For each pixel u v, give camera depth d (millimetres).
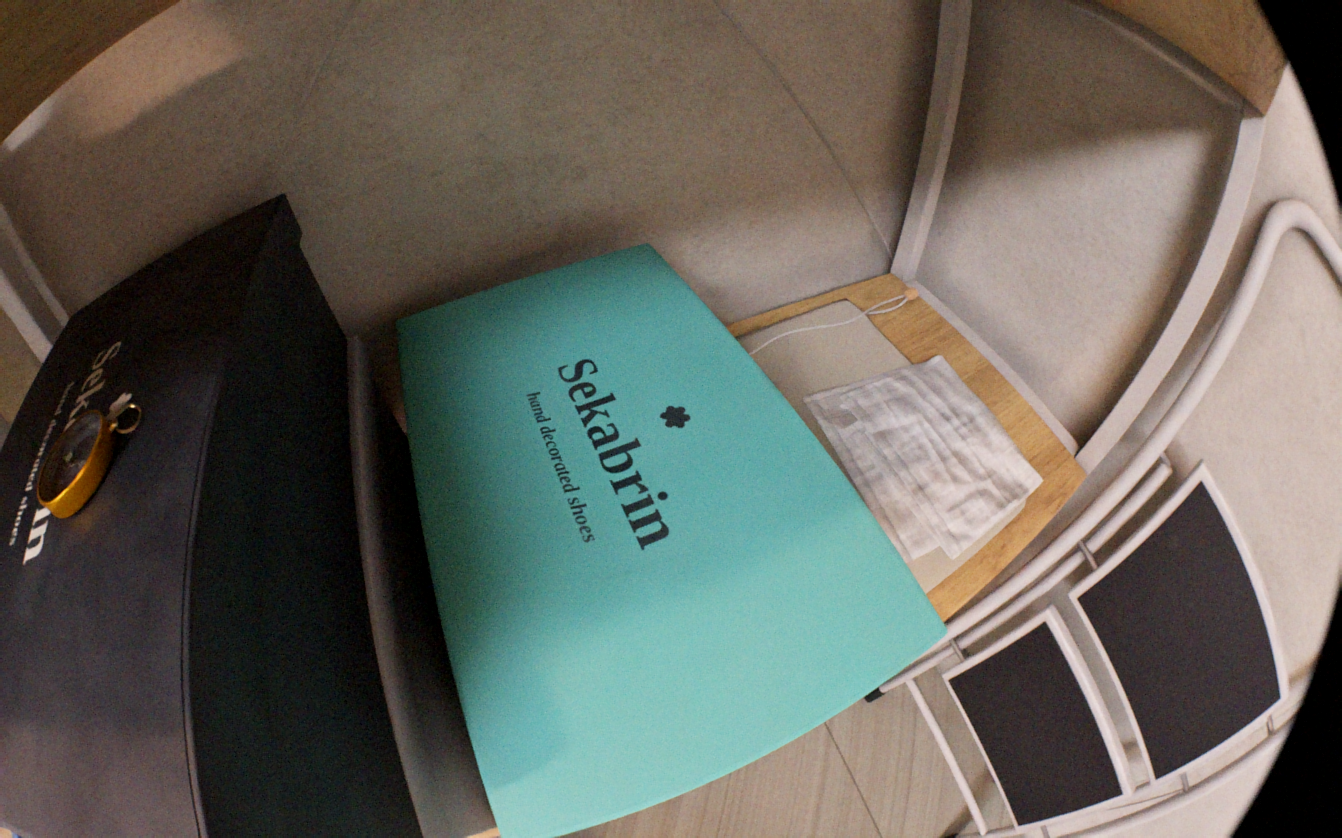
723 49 321
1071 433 351
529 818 143
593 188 382
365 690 166
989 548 288
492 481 252
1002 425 358
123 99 192
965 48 297
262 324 189
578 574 213
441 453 268
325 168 297
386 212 338
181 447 122
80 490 107
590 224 405
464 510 242
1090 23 157
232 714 82
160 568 94
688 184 405
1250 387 104
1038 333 374
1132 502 240
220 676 85
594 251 425
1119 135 191
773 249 490
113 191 230
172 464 118
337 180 306
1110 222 241
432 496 250
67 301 257
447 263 386
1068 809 203
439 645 296
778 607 189
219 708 79
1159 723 132
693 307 324
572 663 186
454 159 328
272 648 119
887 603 179
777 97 363
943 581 283
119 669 74
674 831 553
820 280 548
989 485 312
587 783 151
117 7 96
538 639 194
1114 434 261
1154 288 209
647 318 322
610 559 216
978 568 281
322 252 339
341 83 260
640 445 256
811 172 432
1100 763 189
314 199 309
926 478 330
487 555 224
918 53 352
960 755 511
